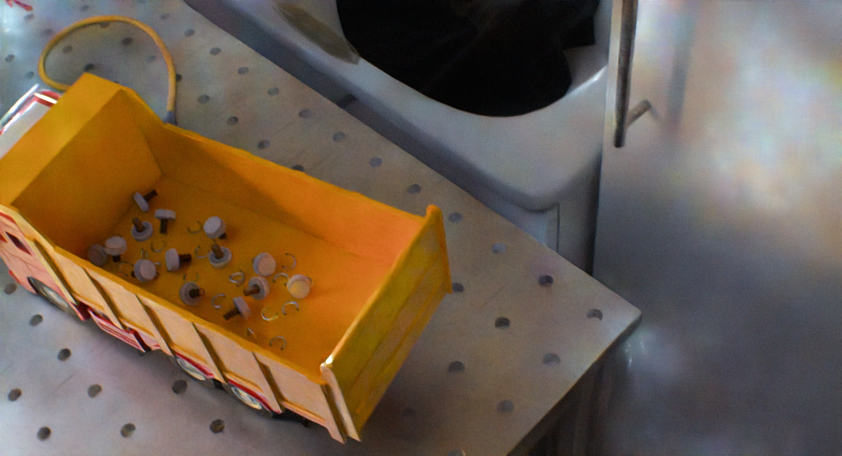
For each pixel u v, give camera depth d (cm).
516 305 72.0
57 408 70.3
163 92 92.4
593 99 96.0
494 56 114.7
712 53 68.4
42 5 105.0
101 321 70.2
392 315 56.4
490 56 114.8
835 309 75.2
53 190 63.3
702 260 86.1
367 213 61.5
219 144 65.5
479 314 71.9
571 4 115.8
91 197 67.2
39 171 61.6
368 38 129.8
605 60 121.0
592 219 100.2
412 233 60.4
